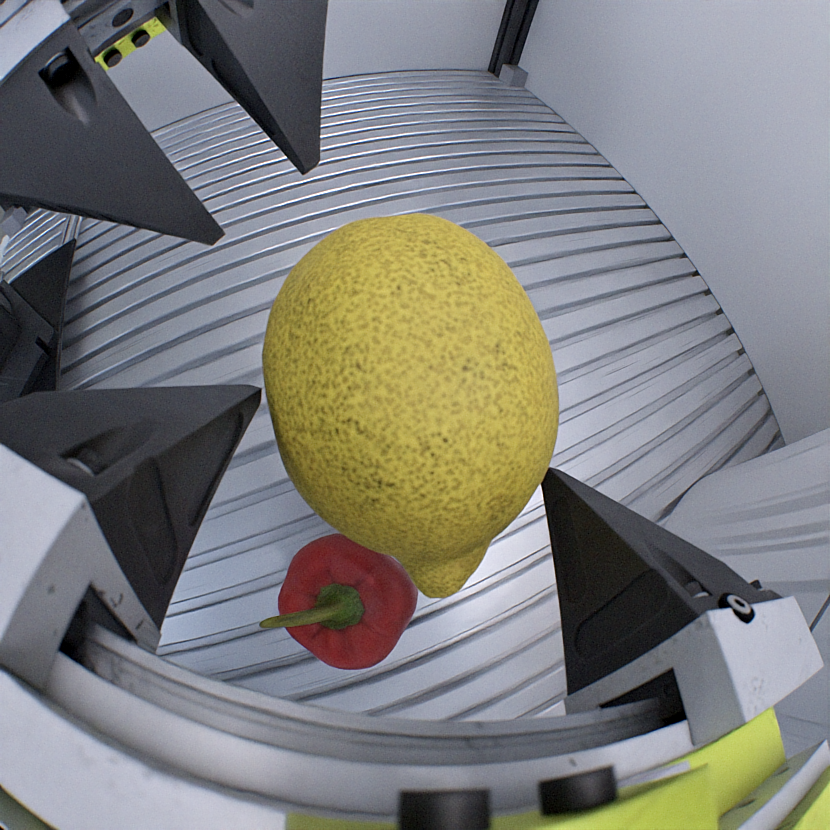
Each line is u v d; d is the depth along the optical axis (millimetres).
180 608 226
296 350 71
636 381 340
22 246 294
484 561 258
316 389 67
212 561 243
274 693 206
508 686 228
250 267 314
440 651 239
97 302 285
